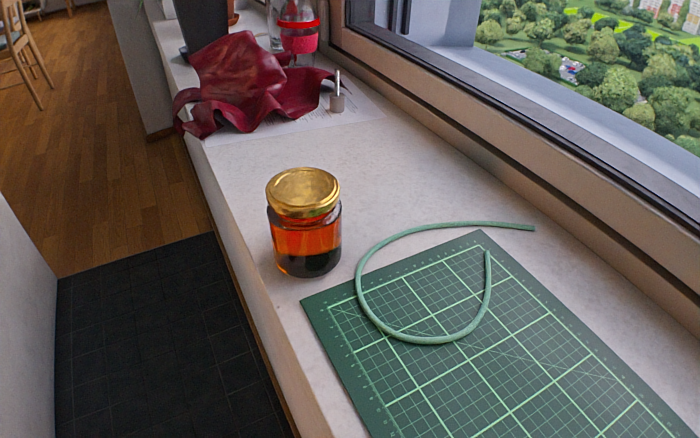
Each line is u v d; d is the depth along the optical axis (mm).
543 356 309
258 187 480
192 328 1114
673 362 305
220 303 1185
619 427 263
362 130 600
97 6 4763
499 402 280
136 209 1516
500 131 481
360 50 727
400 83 644
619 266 385
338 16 761
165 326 1114
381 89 702
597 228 397
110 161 1783
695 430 258
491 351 313
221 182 486
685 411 271
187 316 1145
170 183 1653
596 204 391
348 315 336
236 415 930
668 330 331
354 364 302
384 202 464
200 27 776
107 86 2506
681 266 325
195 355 1049
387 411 274
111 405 926
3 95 2478
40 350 941
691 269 316
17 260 971
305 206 312
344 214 445
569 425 266
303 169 351
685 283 325
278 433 902
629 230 364
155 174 1703
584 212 416
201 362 1034
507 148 480
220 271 1283
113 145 1897
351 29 747
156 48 1710
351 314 337
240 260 818
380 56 672
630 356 311
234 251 908
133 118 2127
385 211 451
